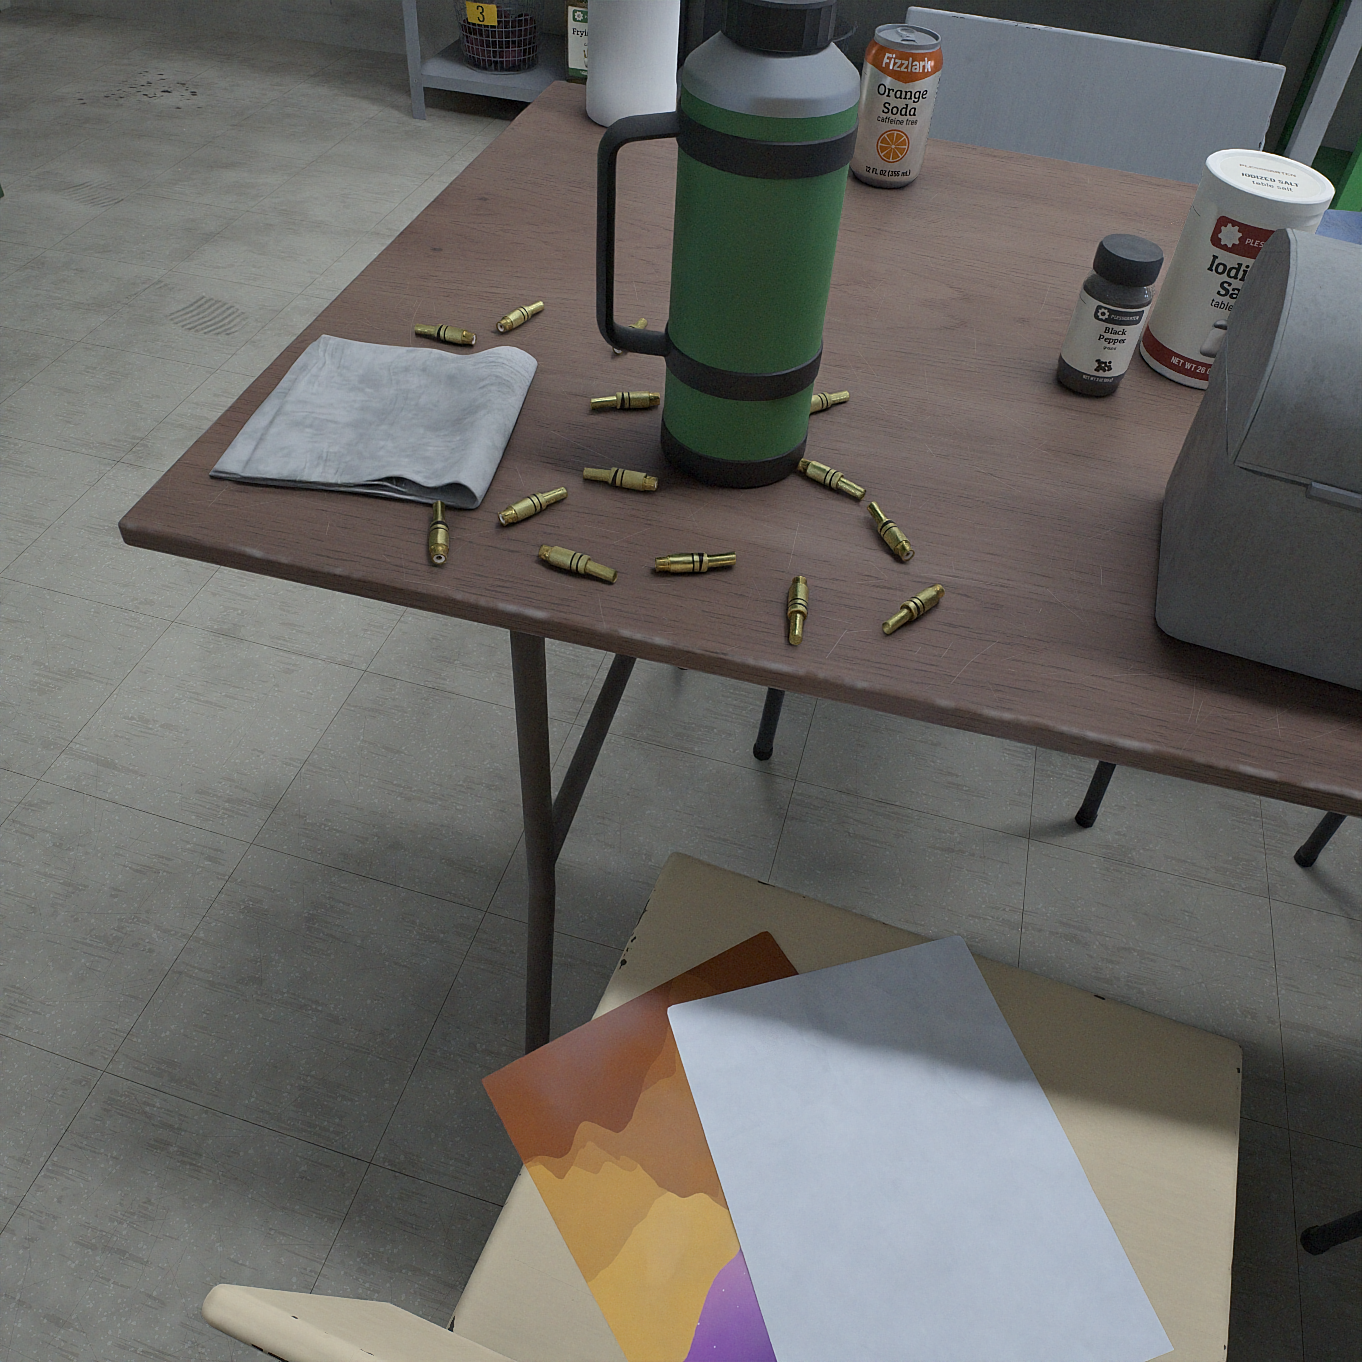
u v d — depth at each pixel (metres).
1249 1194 1.120
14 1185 1.055
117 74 3.078
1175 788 1.490
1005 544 0.648
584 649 1.605
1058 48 1.206
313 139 2.806
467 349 0.759
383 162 2.725
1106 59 1.202
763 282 0.572
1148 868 1.398
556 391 0.730
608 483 0.665
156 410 1.951
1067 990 0.759
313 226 2.468
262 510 0.630
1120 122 1.232
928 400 0.749
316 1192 1.073
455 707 1.516
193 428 1.920
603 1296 0.611
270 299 2.236
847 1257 0.631
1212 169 0.706
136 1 3.371
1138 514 0.676
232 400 1.984
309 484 0.643
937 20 1.216
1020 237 0.935
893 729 1.534
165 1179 1.071
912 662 0.576
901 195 0.979
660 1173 0.659
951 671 0.574
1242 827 1.451
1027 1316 0.614
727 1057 0.712
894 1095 0.700
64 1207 1.045
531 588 0.598
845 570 0.623
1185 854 1.416
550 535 0.629
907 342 0.800
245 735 1.460
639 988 0.743
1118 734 0.550
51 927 1.250
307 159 2.718
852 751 1.503
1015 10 2.778
